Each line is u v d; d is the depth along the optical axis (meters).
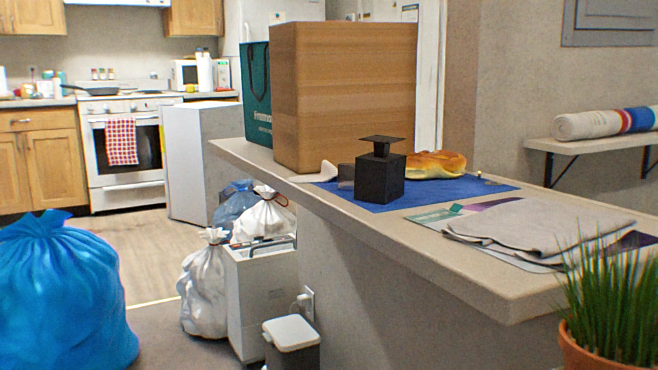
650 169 1.427
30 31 3.839
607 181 1.386
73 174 3.912
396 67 1.205
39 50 4.176
